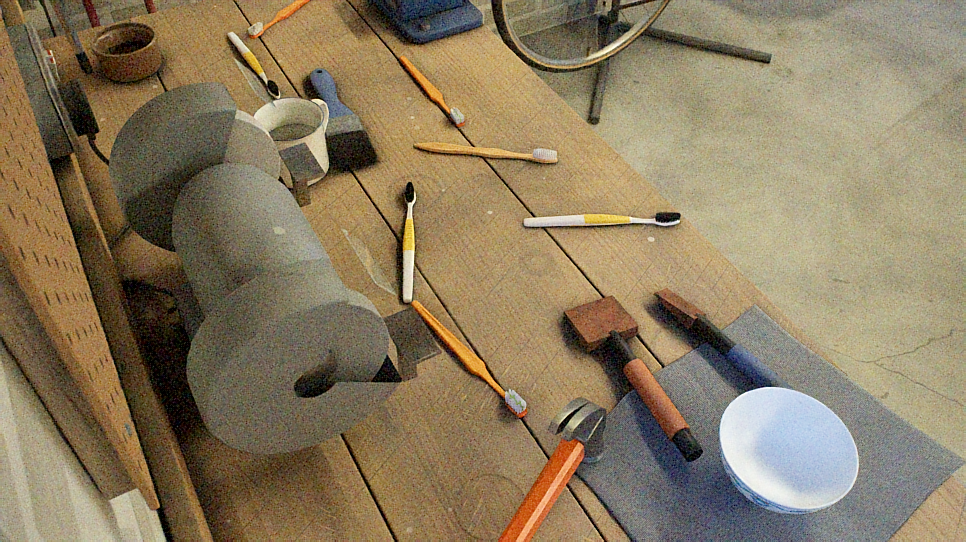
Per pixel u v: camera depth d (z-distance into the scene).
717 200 2.391
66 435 0.388
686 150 2.542
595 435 0.750
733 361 0.866
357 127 1.122
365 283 0.954
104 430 0.384
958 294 2.157
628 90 2.750
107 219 1.021
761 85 2.776
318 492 0.777
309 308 0.646
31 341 0.343
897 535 0.754
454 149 1.108
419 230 1.013
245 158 0.889
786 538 0.750
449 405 0.843
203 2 1.367
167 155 0.823
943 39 2.977
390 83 1.219
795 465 0.785
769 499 0.708
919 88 2.773
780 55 2.898
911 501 0.775
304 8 1.358
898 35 2.992
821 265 2.222
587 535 0.751
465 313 0.926
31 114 0.642
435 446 0.811
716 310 0.931
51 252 0.407
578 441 0.737
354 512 0.764
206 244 0.750
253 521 0.757
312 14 1.346
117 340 0.769
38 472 0.312
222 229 0.750
